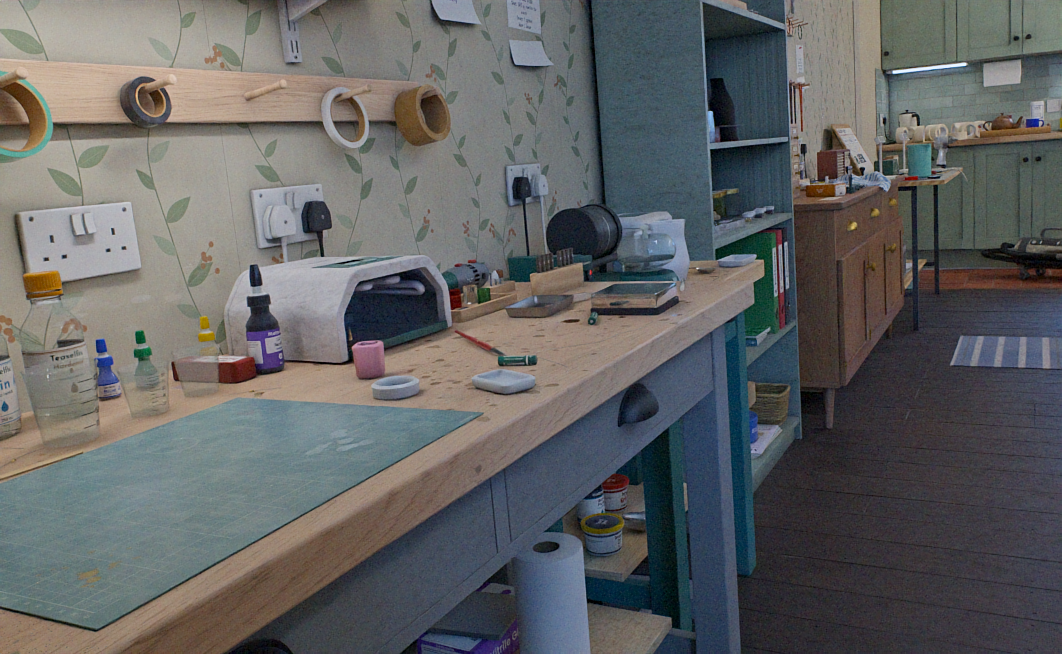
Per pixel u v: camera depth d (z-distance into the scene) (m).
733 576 1.528
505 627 1.484
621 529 1.889
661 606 1.756
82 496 0.684
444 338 1.198
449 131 1.628
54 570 0.553
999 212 6.195
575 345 1.085
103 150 1.113
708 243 2.252
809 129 4.548
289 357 1.126
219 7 1.269
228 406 0.923
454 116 1.782
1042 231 5.751
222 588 0.516
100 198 1.110
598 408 1.061
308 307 1.101
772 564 2.211
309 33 1.426
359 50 1.531
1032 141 6.019
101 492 0.690
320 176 1.450
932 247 6.427
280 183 1.373
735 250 2.842
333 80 1.450
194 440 0.810
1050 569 2.076
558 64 2.166
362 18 1.537
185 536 0.590
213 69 1.260
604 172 2.346
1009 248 5.963
